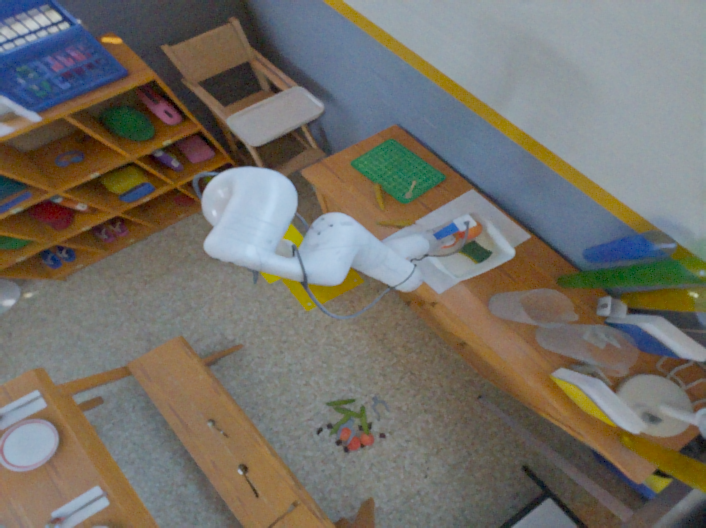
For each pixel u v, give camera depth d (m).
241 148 1.836
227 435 1.054
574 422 0.677
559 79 0.477
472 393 1.506
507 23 0.472
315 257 0.319
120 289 1.651
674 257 0.562
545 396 0.693
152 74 0.915
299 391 1.505
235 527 1.339
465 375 1.531
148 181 1.424
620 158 0.499
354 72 0.898
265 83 1.315
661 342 0.648
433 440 1.444
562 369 0.696
